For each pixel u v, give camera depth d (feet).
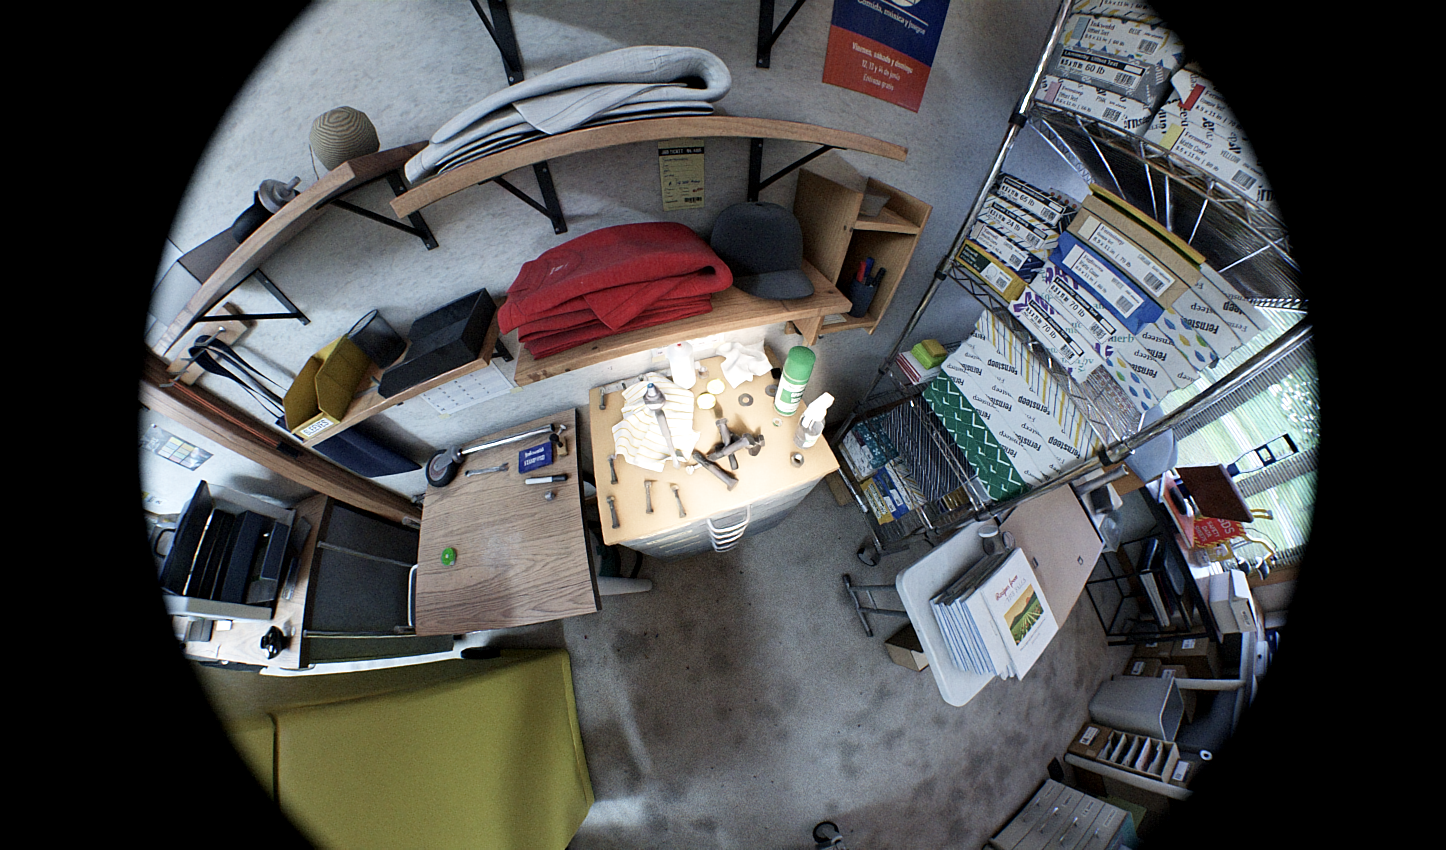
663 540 2.375
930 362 2.493
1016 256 1.247
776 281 1.386
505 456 2.269
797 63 0.898
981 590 1.567
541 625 3.532
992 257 1.425
